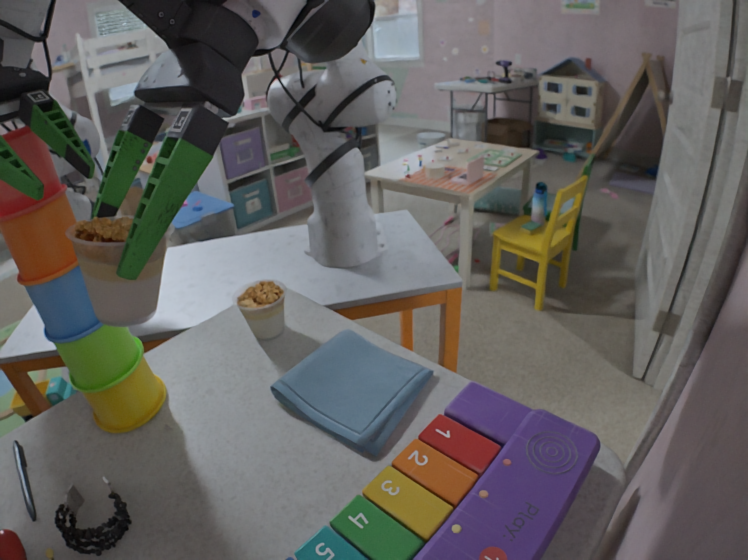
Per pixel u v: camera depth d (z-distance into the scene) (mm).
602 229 2471
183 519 334
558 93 3687
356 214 829
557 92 3682
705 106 907
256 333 557
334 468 385
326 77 690
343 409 438
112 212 276
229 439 419
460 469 332
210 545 313
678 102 1323
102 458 389
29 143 284
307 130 746
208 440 417
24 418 1273
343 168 771
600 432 1202
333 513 342
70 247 338
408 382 467
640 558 195
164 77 234
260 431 428
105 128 4339
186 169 218
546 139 4287
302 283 818
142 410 434
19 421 1308
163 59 247
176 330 708
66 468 373
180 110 218
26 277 320
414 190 1914
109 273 232
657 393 1302
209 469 384
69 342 358
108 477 369
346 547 278
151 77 250
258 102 2554
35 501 331
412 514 299
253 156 2599
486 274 2088
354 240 848
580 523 309
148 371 451
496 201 2715
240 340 567
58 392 1291
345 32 354
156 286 265
